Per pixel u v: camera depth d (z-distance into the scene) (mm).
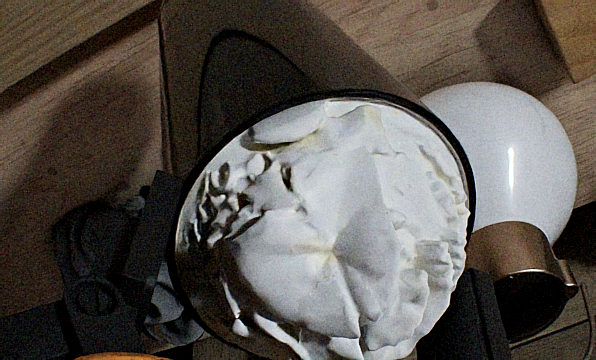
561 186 413
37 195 500
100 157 483
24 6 370
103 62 438
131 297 145
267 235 157
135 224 167
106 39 429
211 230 173
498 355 161
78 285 140
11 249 532
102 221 485
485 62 454
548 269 366
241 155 171
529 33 442
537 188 401
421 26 436
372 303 157
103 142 476
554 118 425
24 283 556
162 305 517
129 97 456
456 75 460
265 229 157
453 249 177
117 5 375
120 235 162
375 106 175
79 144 476
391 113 176
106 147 479
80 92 451
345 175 163
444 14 432
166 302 519
